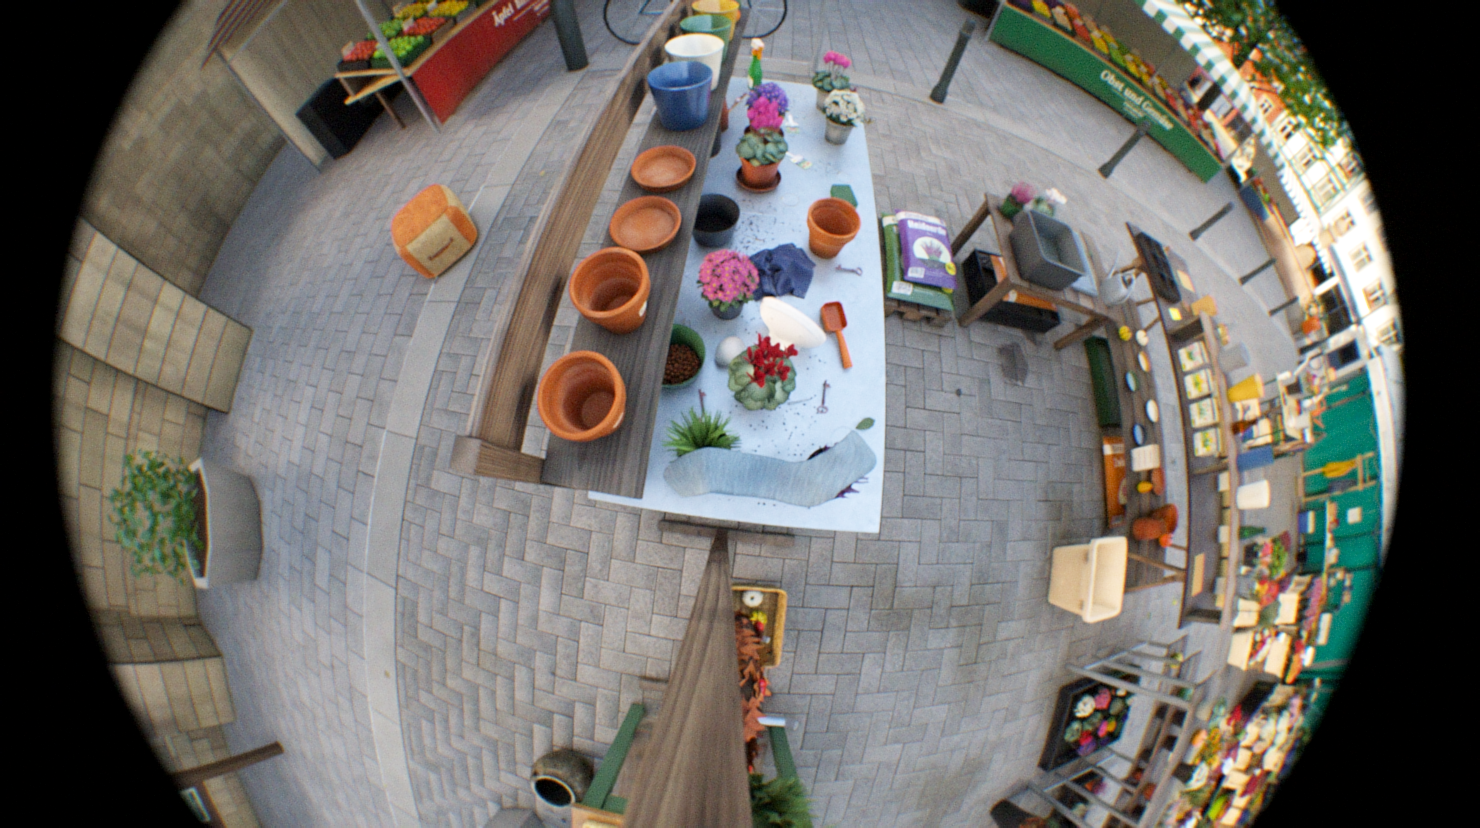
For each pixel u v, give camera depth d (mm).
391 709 1242
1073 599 1282
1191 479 910
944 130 2442
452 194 1823
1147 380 1562
